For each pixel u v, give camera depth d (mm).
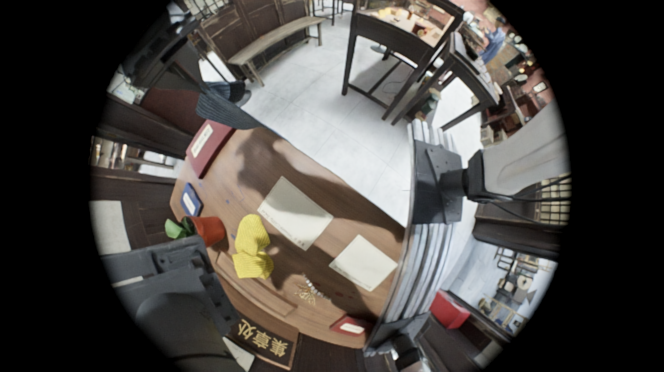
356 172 1037
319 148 1051
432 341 323
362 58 1178
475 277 920
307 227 253
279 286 240
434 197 218
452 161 226
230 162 265
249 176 263
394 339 165
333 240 254
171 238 182
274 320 213
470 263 951
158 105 361
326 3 1551
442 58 1245
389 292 237
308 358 138
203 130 253
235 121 180
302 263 248
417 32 261
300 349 161
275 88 1110
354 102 1099
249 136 272
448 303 529
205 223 192
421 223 213
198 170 242
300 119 1074
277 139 271
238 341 98
